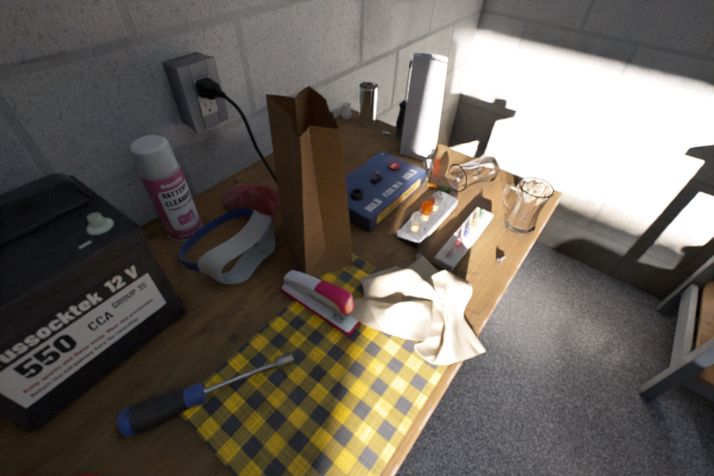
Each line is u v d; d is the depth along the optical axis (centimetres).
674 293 162.7
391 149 96.4
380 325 57.1
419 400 50.6
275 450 45.7
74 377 47.2
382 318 57.4
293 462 44.8
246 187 79.0
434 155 95.0
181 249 66.1
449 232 74.8
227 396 50.1
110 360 50.8
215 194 80.9
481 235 74.5
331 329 57.9
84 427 47.0
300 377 52.3
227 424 47.6
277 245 70.7
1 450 44.9
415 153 92.5
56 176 45.7
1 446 45.2
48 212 45.0
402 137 91.4
